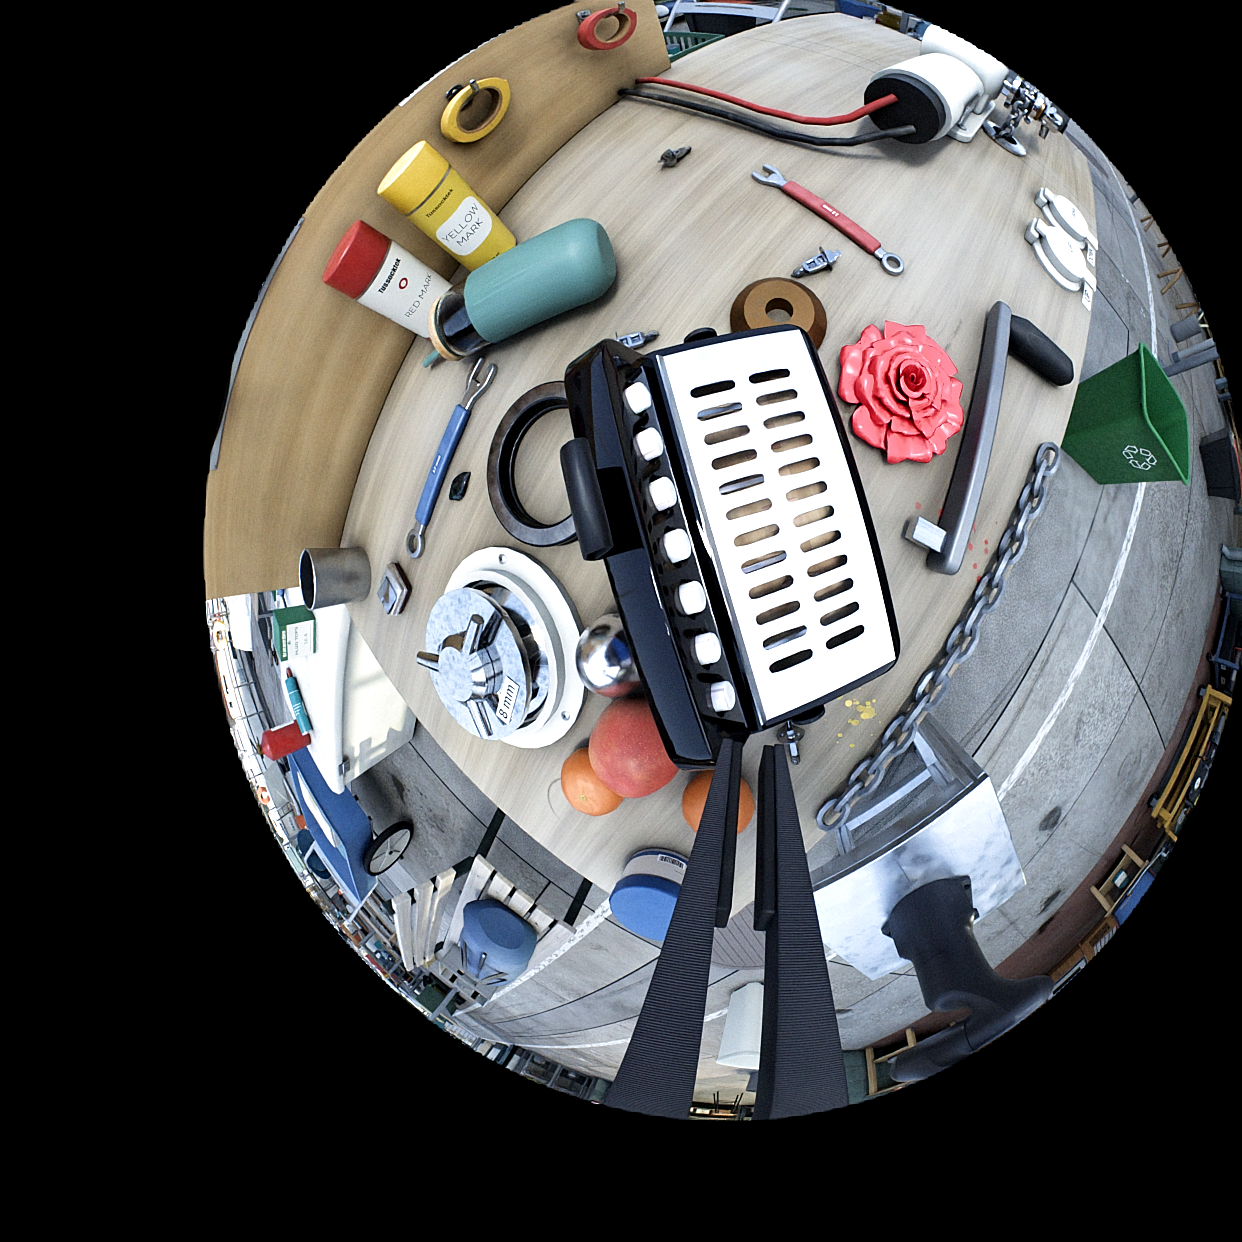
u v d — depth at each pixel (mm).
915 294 286
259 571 197
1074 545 1020
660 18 889
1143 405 522
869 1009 1146
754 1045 757
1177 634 934
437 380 331
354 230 124
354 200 116
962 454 278
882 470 296
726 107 291
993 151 257
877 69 262
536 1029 1463
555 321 316
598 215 309
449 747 345
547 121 255
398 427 338
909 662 298
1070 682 1031
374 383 307
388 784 1344
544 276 245
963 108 177
